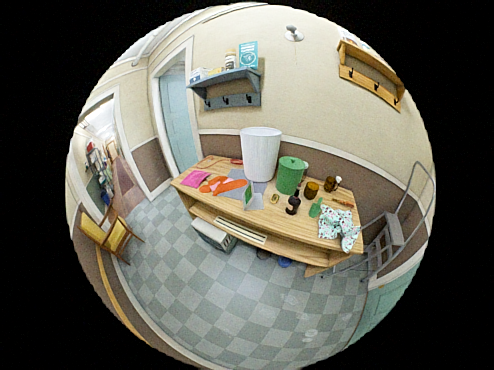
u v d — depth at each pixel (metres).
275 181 0.723
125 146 0.907
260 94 0.554
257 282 0.845
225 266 0.969
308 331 0.334
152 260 0.870
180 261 0.950
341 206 0.539
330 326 0.286
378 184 0.477
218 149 0.994
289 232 0.453
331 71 0.272
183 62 0.964
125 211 1.373
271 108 0.598
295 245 0.700
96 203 0.779
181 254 1.016
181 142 1.668
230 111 0.718
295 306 0.609
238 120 0.742
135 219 1.282
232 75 0.438
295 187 0.590
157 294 0.565
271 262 1.000
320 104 0.449
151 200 1.618
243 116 0.708
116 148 6.090
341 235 0.383
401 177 0.297
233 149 0.925
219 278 0.867
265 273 0.914
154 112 1.023
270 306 0.645
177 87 1.081
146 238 1.077
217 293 0.743
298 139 0.642
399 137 0.199
